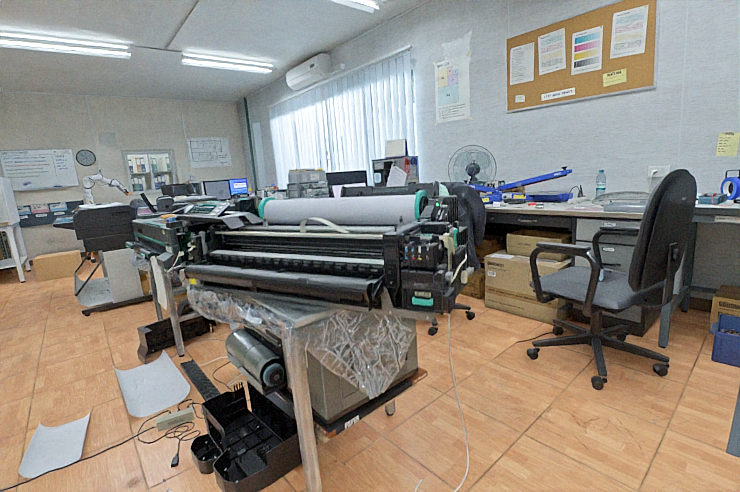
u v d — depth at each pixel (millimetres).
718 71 2089
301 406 1001
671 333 2101
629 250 2025
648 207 1405
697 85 2176
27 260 5158
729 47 2031
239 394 1651
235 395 1637
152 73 5174
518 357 1987
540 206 2407
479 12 3180
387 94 4131
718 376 1656
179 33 3888
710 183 2216
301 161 5848
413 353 1246
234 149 7639
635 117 2457
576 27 2616
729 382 1604
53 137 5698
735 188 1808
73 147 5883
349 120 4718
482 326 2406
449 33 3451
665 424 1393
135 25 3586
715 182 2196
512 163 3213
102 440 1535
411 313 823
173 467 1366
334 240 1020
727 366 1726
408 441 1429
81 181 6003
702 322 2199
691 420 1399
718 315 1999
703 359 1806
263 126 6833
